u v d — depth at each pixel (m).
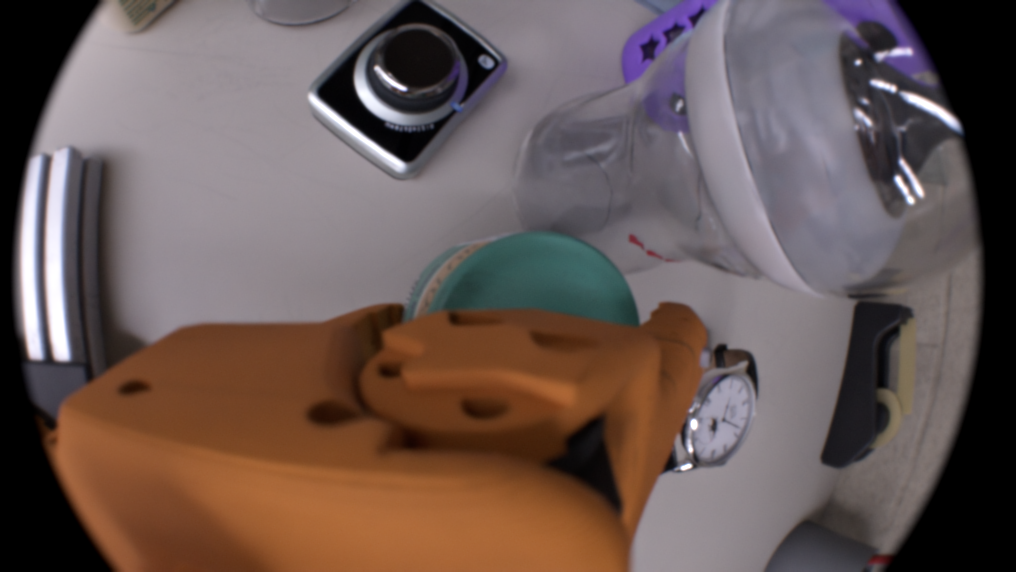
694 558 0.232
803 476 0.277
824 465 0.293
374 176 0.160
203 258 0.138
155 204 0.129
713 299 0.220
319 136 0.152
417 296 0.100
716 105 0.064
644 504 0.053
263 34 0.140
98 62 0.109
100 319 0.118
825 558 0.226
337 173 0.155
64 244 0.092
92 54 0.107
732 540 0.246
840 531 0.281
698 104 0.069
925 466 0.215
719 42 0.061
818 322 0.266
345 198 0.157
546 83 0.183
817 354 0.268
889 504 0.238
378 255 0.162
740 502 0.244
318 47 0.149
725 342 0.225
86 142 0.112
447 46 0.137
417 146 0.148
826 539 0.245
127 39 0.115
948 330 0.233
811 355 0.264
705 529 0.232
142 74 0.121
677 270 0.210
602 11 0.193
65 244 0.092
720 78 0.062
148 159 0.126
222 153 0.139
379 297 0.162
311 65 0.149
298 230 0.151
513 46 0.177
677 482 0.218
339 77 0.137
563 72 0.186
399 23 0.143
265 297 0.147
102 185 0.118
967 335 0.208
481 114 0.174
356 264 0.159
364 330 0.096
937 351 0.242
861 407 0.259
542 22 0.182
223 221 0.140
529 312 0.051
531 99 0.181
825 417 0.283
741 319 0.230
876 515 0.248
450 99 0.150
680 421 0.066
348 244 0.158
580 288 0.092
